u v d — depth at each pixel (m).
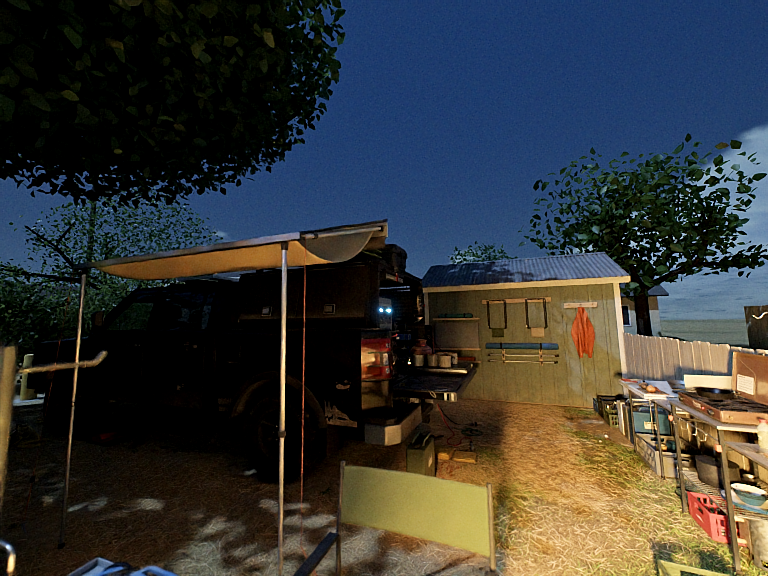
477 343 5.895
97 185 6.623
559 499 2.622
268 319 3.313
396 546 2.110
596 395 5.264
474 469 3.169
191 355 3.531
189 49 4.979
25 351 7.436
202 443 3.989
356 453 3.609
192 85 5.799
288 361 3.047
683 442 3.235
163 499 2.726
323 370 2.894
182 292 4.312
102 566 0.982
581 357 5.349
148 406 5.865
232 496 2.756
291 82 6.396
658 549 2.038
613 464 3.233
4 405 0.491
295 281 3.331
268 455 3.079
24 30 4.148
